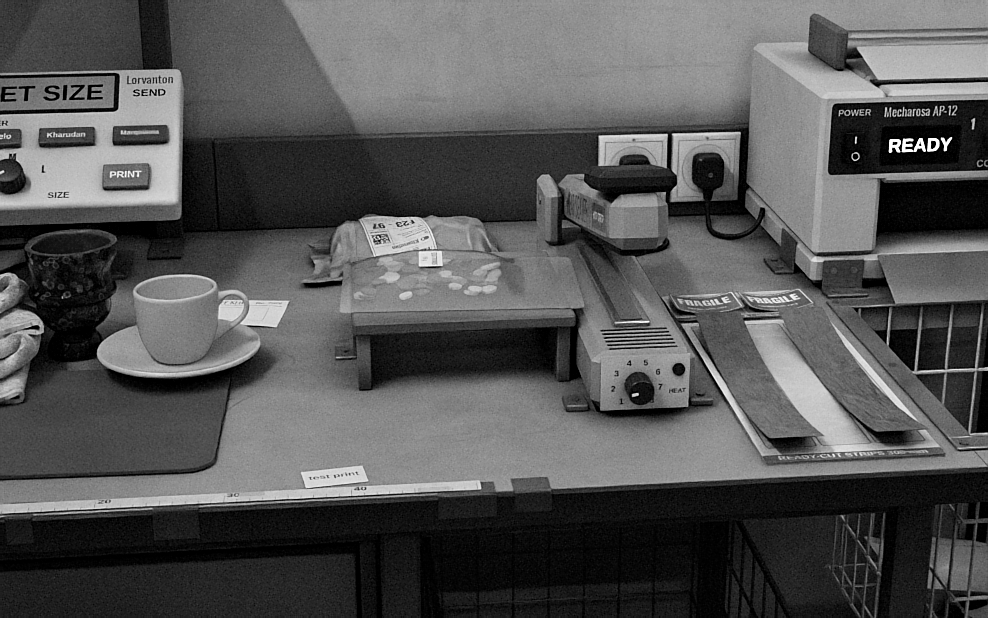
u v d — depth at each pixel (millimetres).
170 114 1696
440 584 2152
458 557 2142
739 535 2179
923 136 1668
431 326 1439
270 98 1910
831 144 1660
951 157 1679
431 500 1255
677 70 1955
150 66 1812
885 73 1703
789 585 2215
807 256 1719
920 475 1297
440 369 1505
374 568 1347
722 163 1926
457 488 1267
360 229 1794
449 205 1939
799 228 1743
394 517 1256
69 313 1498
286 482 1280
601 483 1278
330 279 1739
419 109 1934
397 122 1937
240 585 1337
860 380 1469
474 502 1259
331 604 1353
